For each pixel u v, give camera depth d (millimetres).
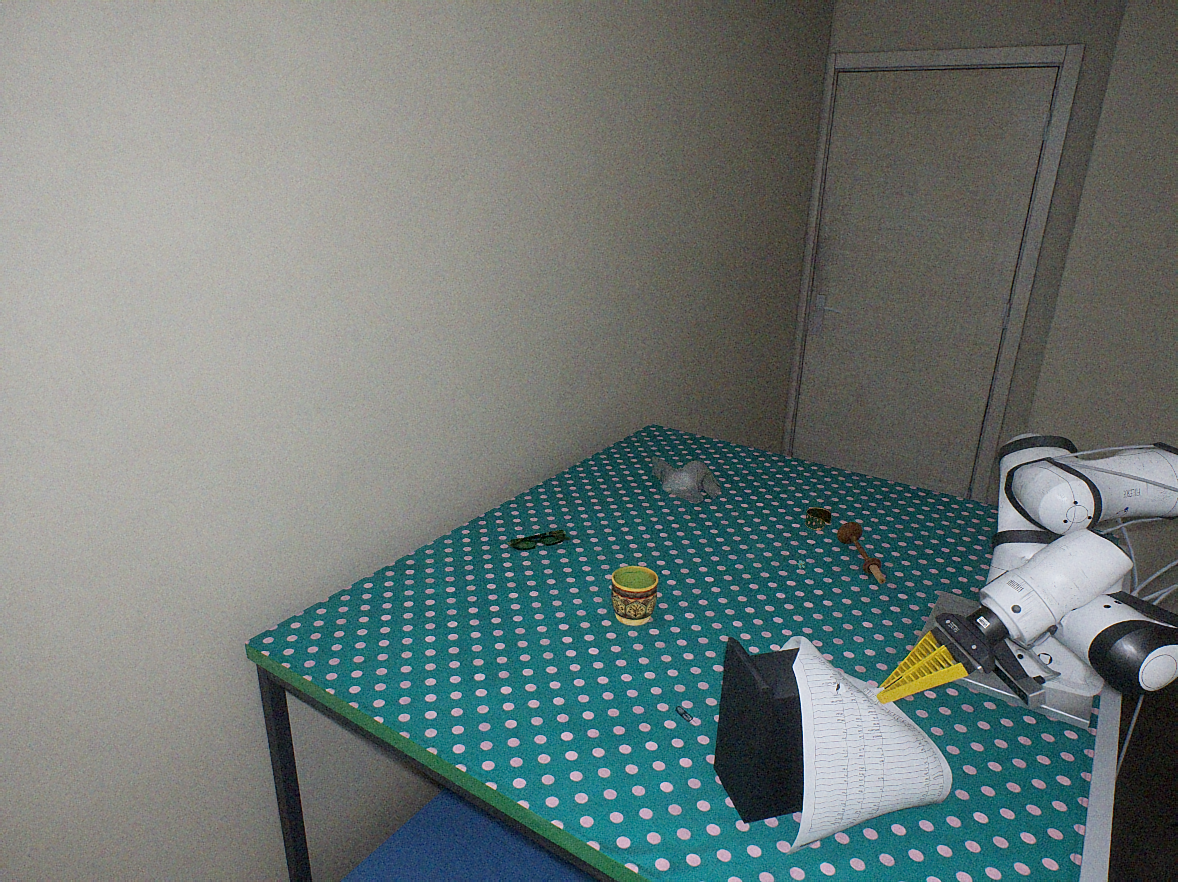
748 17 2722
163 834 1479
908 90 3279
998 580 1100
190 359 1322
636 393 2639
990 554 1807
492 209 1857
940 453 3627
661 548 1804
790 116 3215
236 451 1432
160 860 1486
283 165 1386
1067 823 1094
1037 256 3179
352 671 1372
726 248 2980
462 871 1771
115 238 1183
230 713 1546
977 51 3095
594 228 2224
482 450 2023
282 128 1369
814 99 3392
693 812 1099
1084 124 2982
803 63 3208
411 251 1676
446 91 1661
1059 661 1344
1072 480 1212
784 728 1032
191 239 1279
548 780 1149
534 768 1170
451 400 1883
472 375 1927
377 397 1686
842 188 3536
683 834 1064
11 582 1167
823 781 1002
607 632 1494
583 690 1337
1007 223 3216
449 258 1775
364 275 1586
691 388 2992
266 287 1410
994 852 1046
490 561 1734
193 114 1239
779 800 1082
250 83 1304
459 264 1806
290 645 1438
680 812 1099
